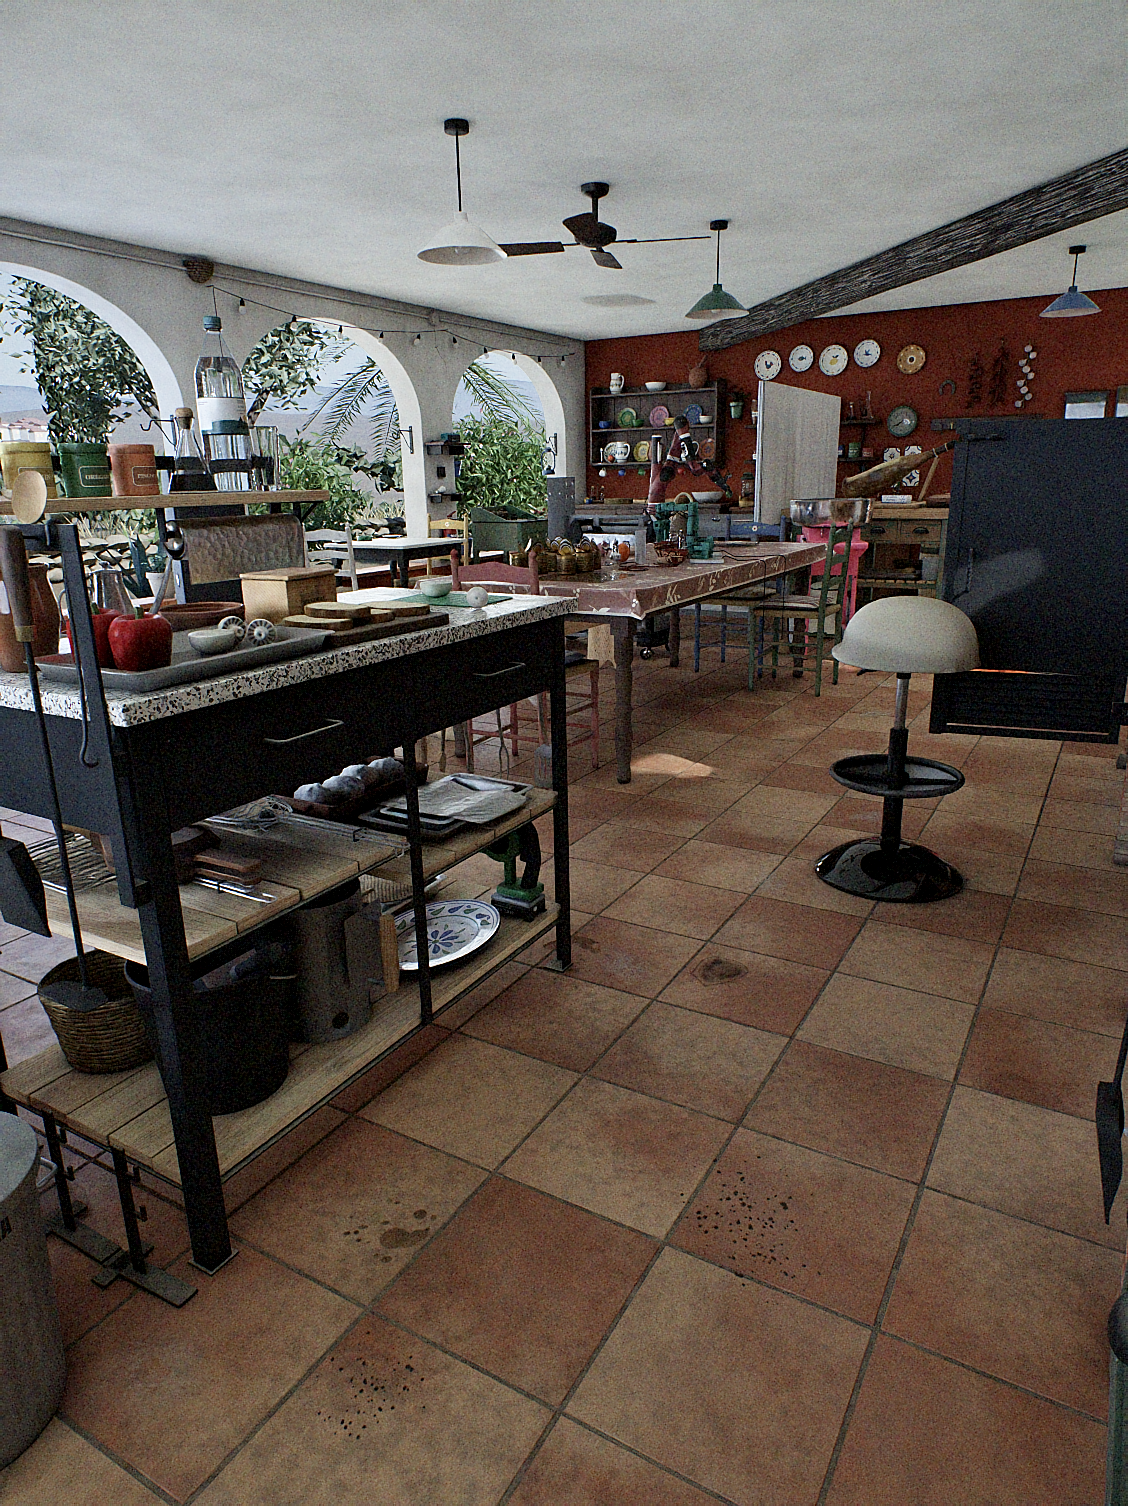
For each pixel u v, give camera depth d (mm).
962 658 2486
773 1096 1853
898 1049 1994
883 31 2840
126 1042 1680
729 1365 1298
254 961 1529
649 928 2550
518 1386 1275
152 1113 1588
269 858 1670
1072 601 2860
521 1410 1241
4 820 3479
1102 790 3546
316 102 3284
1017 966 2315
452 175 4110
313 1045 1774
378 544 6382
